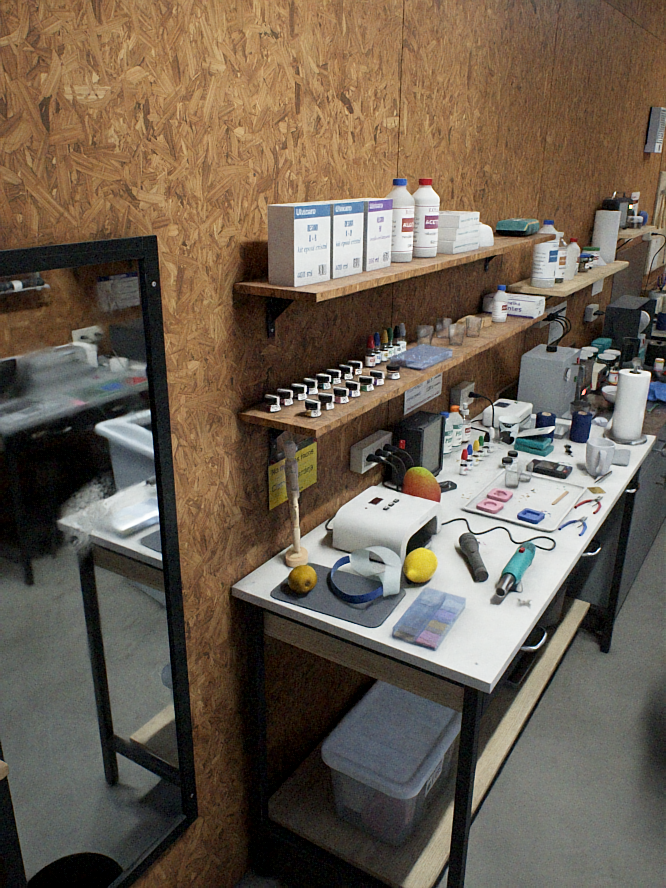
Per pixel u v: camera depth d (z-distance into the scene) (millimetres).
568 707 2653
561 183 3172
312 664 2116
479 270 2587
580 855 2087
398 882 1781
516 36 2454
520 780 2337
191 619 1600
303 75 1554
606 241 3485
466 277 2502
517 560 1699
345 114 1712
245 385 1597
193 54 1288
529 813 2219
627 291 4743
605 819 2202
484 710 1504
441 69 2061
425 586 1700
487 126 2401
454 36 2087
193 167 1341
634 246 4651
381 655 1545
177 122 1288
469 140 2306
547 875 2027
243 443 1632
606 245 3491
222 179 1411
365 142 1807
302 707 2116
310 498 1923
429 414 2251
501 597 1660
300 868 2040
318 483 1942
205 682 1690
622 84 3681
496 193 2578
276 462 1747
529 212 2903
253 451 1670
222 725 1785
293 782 2063
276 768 2058
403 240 1795
